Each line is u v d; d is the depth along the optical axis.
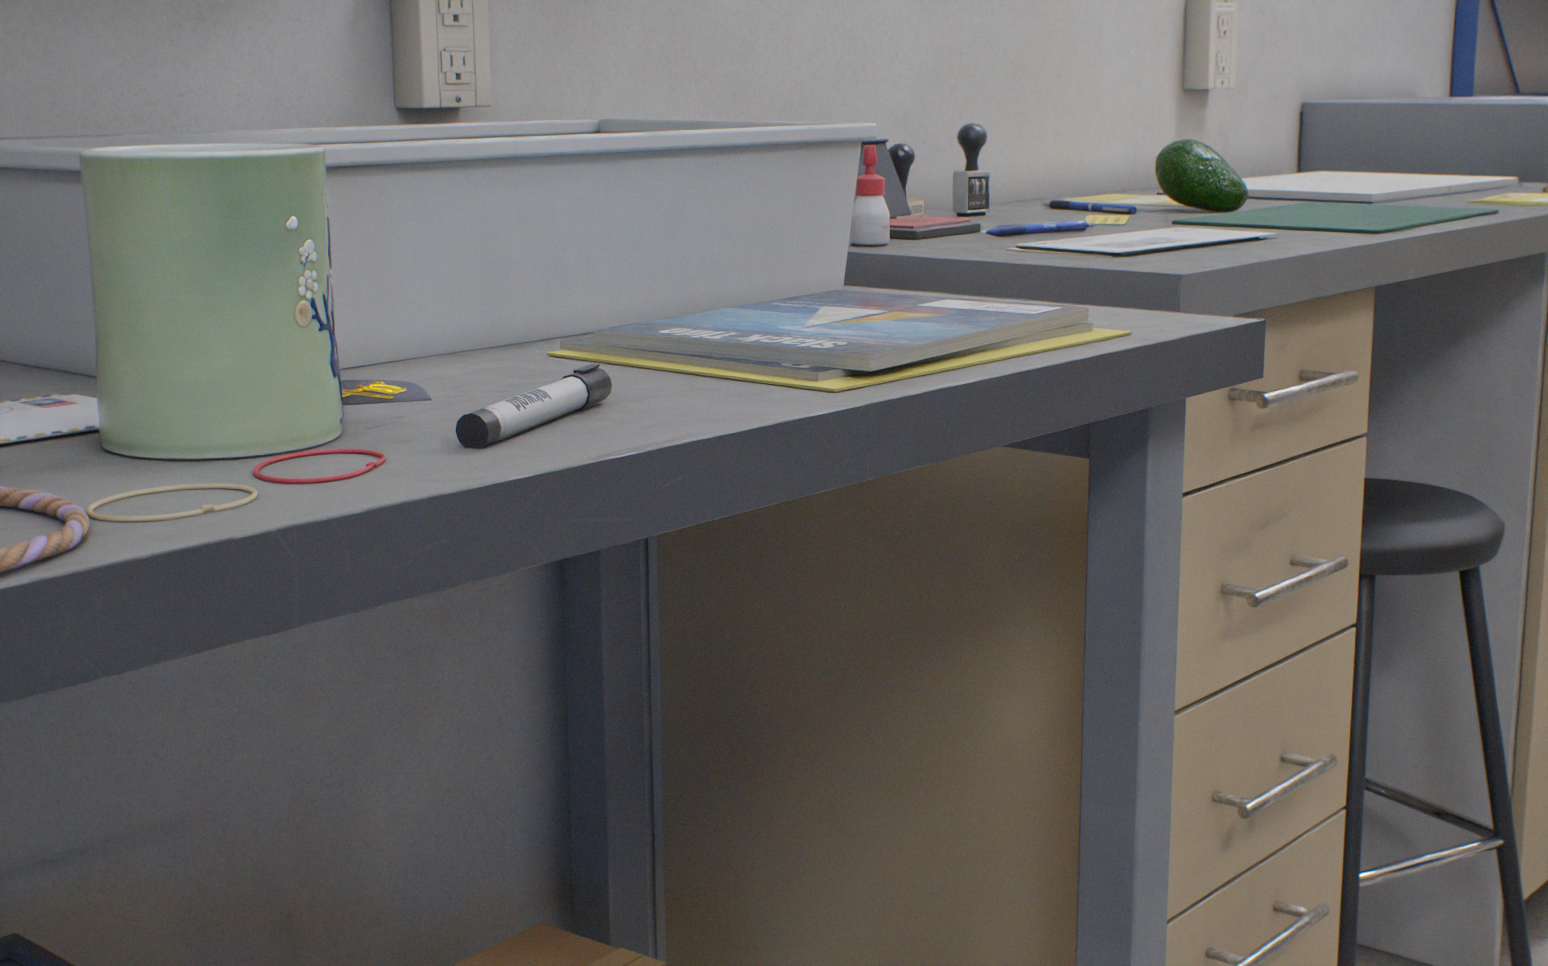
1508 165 2.646
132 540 0.750
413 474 0.870
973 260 1.603
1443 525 2.037
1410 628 2.387
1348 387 1.811
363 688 1.662
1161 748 1.442
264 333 0.903
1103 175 2.444
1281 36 2.751
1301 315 1.718
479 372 1.162
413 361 1.207
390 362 1.204
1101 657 1.426
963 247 1.716
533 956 1.611
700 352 1.169
